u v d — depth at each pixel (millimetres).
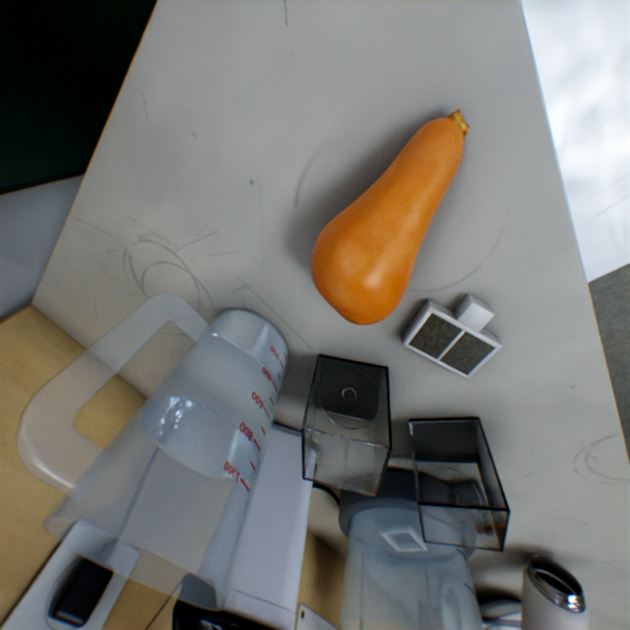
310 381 292
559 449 271
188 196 205
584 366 215
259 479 290
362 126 159
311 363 276
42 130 325
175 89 169
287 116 164
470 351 215
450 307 211
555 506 324
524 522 357
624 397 1169
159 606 314
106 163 204
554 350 213
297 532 264
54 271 280
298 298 236
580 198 266
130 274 261
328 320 242
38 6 231
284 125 167
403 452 327
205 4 144
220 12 145
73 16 258
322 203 188
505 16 125
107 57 319
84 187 219
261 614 218
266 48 149
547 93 231
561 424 252
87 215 234
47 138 340
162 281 257
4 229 343
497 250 181
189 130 180
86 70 311
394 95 149
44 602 246
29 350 304
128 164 201
